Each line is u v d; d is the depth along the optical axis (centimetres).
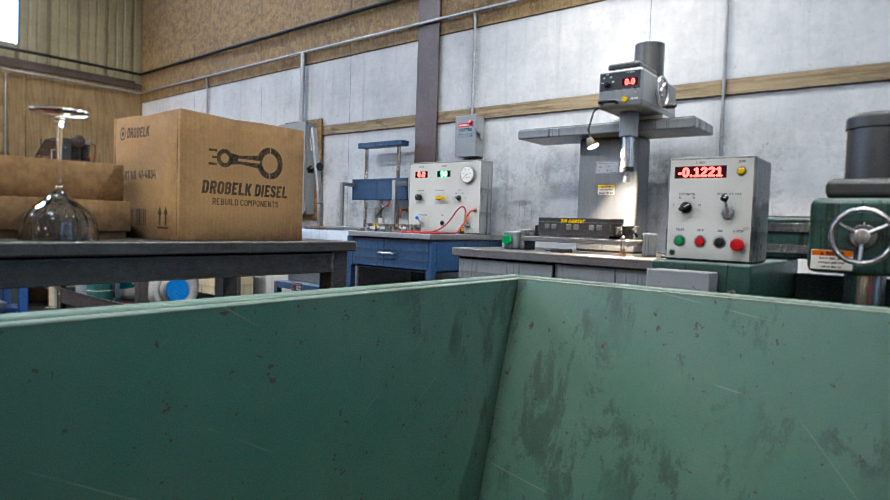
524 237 320.1
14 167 81.1
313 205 514.6
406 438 61.1
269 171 101.7
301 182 107.4
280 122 548.1
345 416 54.4
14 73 614.7
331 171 505.5
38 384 35.2
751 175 170.6
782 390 55.6
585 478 64.8
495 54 400.6
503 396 73.2
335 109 500.9
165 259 88.0
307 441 51.2
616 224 296.9
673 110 310.8
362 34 477.5
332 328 52.7
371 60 473.4
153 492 41.0
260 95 566.7
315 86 516.4
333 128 500.8
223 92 606.3
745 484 55.6
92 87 674.1
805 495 52.6
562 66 370.0
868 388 51.7
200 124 90.9
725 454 57.2
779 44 295.2
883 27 268.3
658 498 59.9
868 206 168.7
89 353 37.3
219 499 45.0
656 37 333.4
